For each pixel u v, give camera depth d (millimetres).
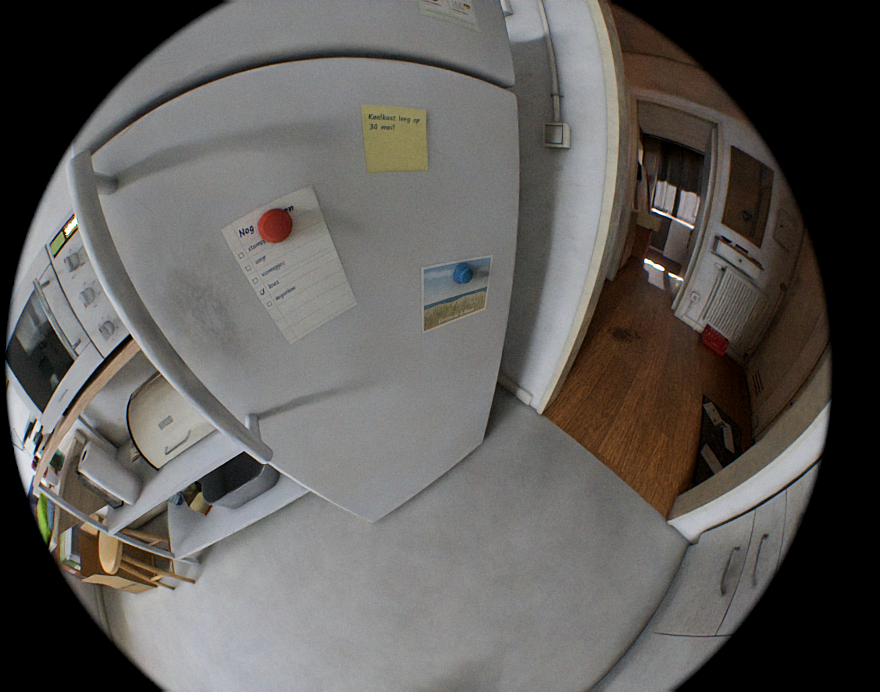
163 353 106
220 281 153
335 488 444
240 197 126
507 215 315
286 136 115
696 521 352
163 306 124
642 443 779
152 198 72
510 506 746
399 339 329
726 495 237
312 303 224
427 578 596
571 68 172
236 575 547
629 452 771
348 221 198
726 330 894
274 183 137
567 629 353
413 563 640
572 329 672
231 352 192
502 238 338
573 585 473
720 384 817
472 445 842
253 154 110
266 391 241
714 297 929
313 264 202
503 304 444
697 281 1077
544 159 437
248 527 722
